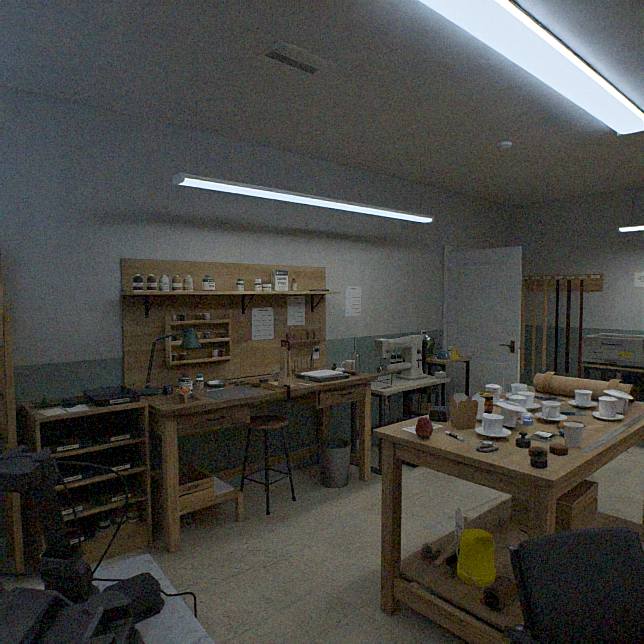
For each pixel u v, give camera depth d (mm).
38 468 850
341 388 3696
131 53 2354
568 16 2026
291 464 4178
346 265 4538
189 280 3347
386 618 2255
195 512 3376
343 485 3825
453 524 3191
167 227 3376
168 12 2007
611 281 5607
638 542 1401
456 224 5703
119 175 3144
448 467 2015
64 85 2705
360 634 2147
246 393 3189
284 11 2010
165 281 3230
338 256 4466
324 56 2405
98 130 3044
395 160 4320
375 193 4761
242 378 3766
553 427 2287
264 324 3927
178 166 3409
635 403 2767
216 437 3700
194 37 2213
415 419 2453
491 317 5198
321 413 4308
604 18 2034
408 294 5161
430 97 2915
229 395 3126
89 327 3061
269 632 2161
